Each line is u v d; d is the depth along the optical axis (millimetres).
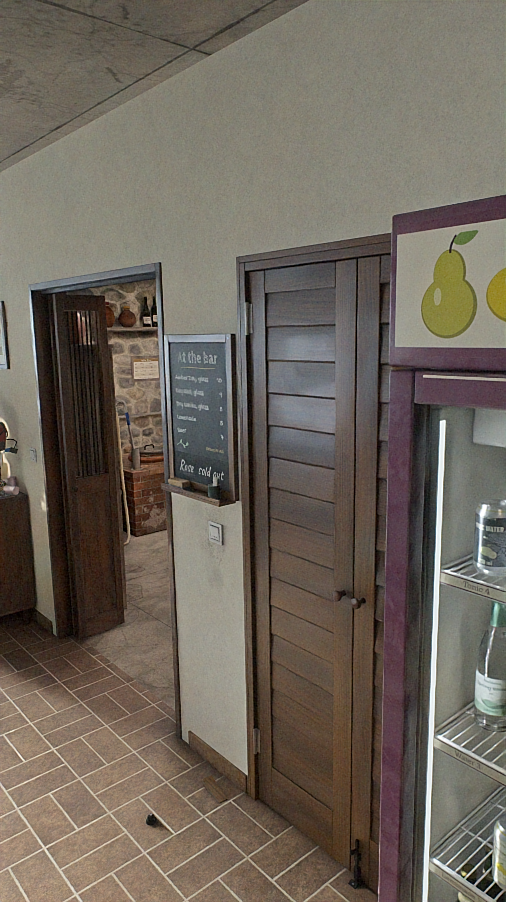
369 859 2160
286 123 1986
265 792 2564
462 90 1541
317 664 2237
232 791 2659
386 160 1730
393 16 1655
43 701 3338
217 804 2587
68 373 3824
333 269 1928
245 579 2447
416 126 1648
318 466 2100
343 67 1795
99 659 3759
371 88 1735
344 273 1898
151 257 2657
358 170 1804
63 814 2548
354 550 2026
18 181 3561
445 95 1576
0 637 4055
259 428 2288
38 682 3521
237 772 2670
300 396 2121
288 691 2374
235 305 2290
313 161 1925
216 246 2326
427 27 1588
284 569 2299
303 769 2374
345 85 1798
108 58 2220
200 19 1955
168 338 2601
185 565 2782
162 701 3318
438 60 1577
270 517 2320
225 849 2361
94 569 3995
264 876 2241
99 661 3736
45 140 3141
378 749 2063
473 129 1533
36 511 4032
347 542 2037
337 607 2111
